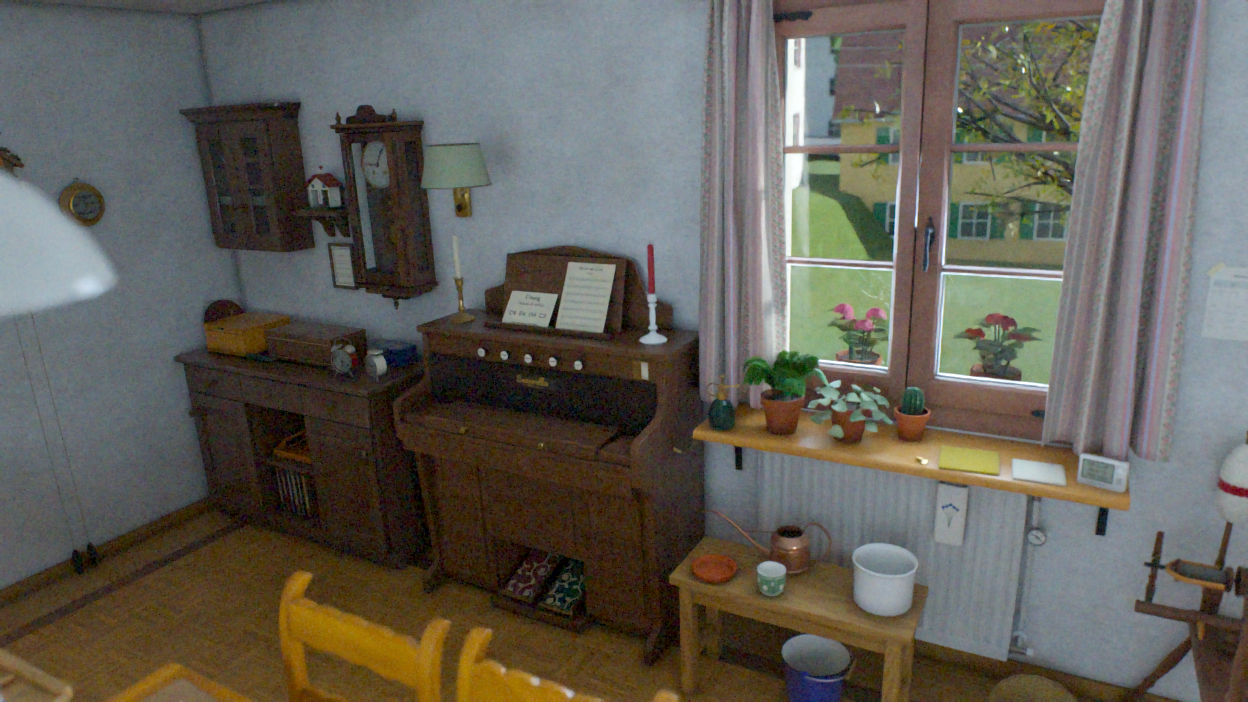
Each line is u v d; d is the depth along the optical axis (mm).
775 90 2301
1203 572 1942
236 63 3506
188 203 3626
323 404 3151
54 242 708
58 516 3270
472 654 1396
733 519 2872
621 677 2592
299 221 3479
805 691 2319
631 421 2584
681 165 2608
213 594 3141
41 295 680
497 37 2818
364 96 3192
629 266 2745
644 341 2587
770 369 2352
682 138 2581
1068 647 2405
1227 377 2023
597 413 2642
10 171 2898
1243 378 2006
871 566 2283
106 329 3367
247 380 3359
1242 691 1732
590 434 2566
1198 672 1924
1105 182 1985
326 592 3132
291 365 3347
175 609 3046
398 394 3152
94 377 3343
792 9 2309
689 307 2732
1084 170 1971
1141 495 2196
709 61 2372
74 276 713
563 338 2692
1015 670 2492
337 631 1530
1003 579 2340
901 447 2310
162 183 3510
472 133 2981
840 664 2421
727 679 2562
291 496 3556
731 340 2485
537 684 1326
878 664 2599
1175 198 1863
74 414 3287
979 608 2403
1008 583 2338
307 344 3297
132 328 3464
